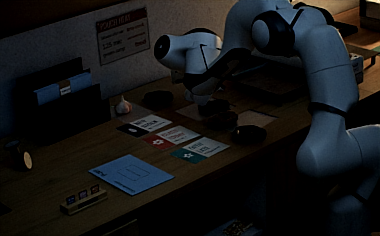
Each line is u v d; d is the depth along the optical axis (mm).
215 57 2277
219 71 2193
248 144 2337
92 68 2657
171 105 2637
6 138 2486
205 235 2441
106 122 2547
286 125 2438
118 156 2322
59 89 2459
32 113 2448
